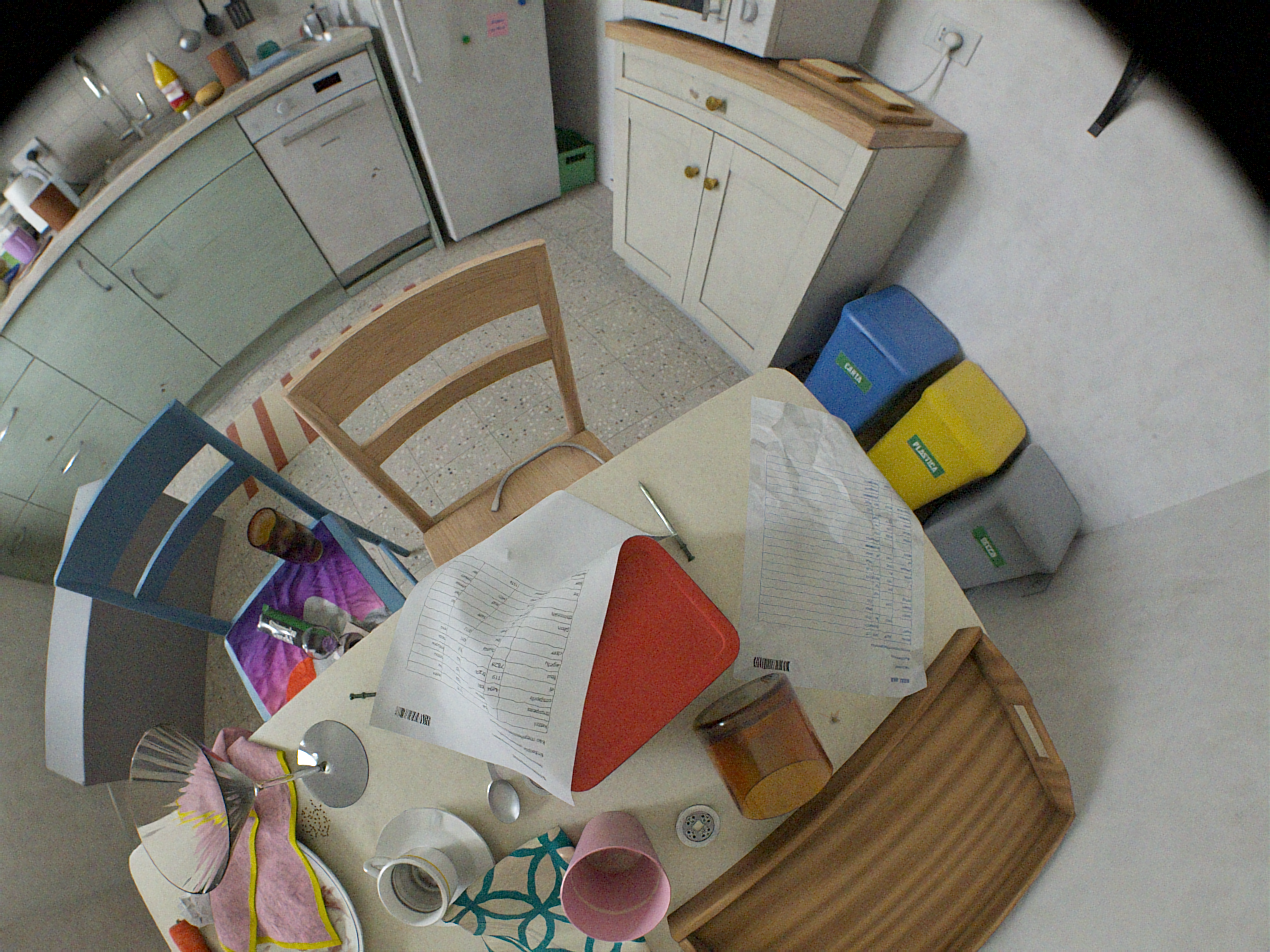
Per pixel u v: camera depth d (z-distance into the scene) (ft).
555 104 3.782
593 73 2.968
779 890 1.025
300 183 2.524
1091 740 1.245
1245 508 0.898
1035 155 1.066
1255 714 0.525
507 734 0.927
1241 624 0.732
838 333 2.829
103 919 2.076
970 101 1.101
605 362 4.049
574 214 4.489
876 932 0.991
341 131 2.290
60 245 1.211
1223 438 1.006
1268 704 0.484
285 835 1.004
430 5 1.462
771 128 1.660
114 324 2.204
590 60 2.806
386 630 1.167
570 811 1.092
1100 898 0.730
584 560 1.175
